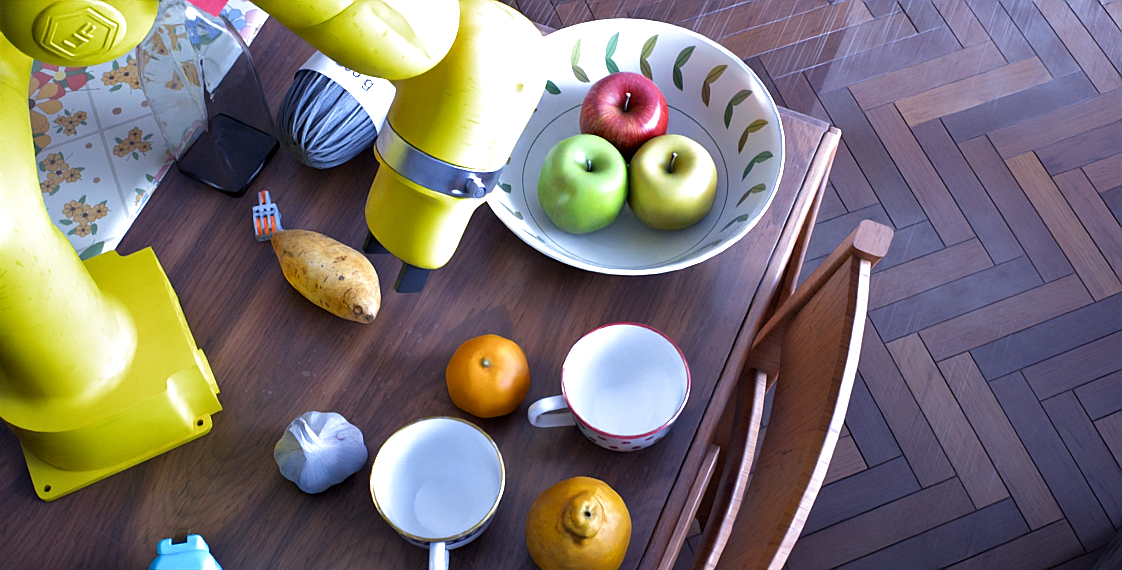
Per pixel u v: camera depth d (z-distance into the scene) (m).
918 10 2.125
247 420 0.955
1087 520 1.703
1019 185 1.961
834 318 0.927
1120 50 2.089
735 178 1.019
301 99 1.005
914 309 1.856
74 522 0.916
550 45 1.028
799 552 1.681
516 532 0.916
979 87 2.049
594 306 1.003
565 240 1.007
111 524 0.916
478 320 0.997
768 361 1.107
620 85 0.998
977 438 1.760
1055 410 1.780
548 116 1.050
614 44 1.042
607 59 1.049
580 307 1.003
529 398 0.966
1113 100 2.039
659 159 0.977
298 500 0.926
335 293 0.951
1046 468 1.739
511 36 0.753
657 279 1.015
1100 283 1.878
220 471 0.936
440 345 0.986
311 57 1.032
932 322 1.846
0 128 0.752
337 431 0.907
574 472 0.938
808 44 2.089
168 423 0.919
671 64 1.045
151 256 0.935
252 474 0.935
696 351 0.985
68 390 0.869
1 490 0.927
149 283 0.925
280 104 1.095
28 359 0.824
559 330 0.993
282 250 0.982
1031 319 1.849
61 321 0.812
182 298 1.005
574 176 0.960
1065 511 1.709
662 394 0.952
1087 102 2.037
